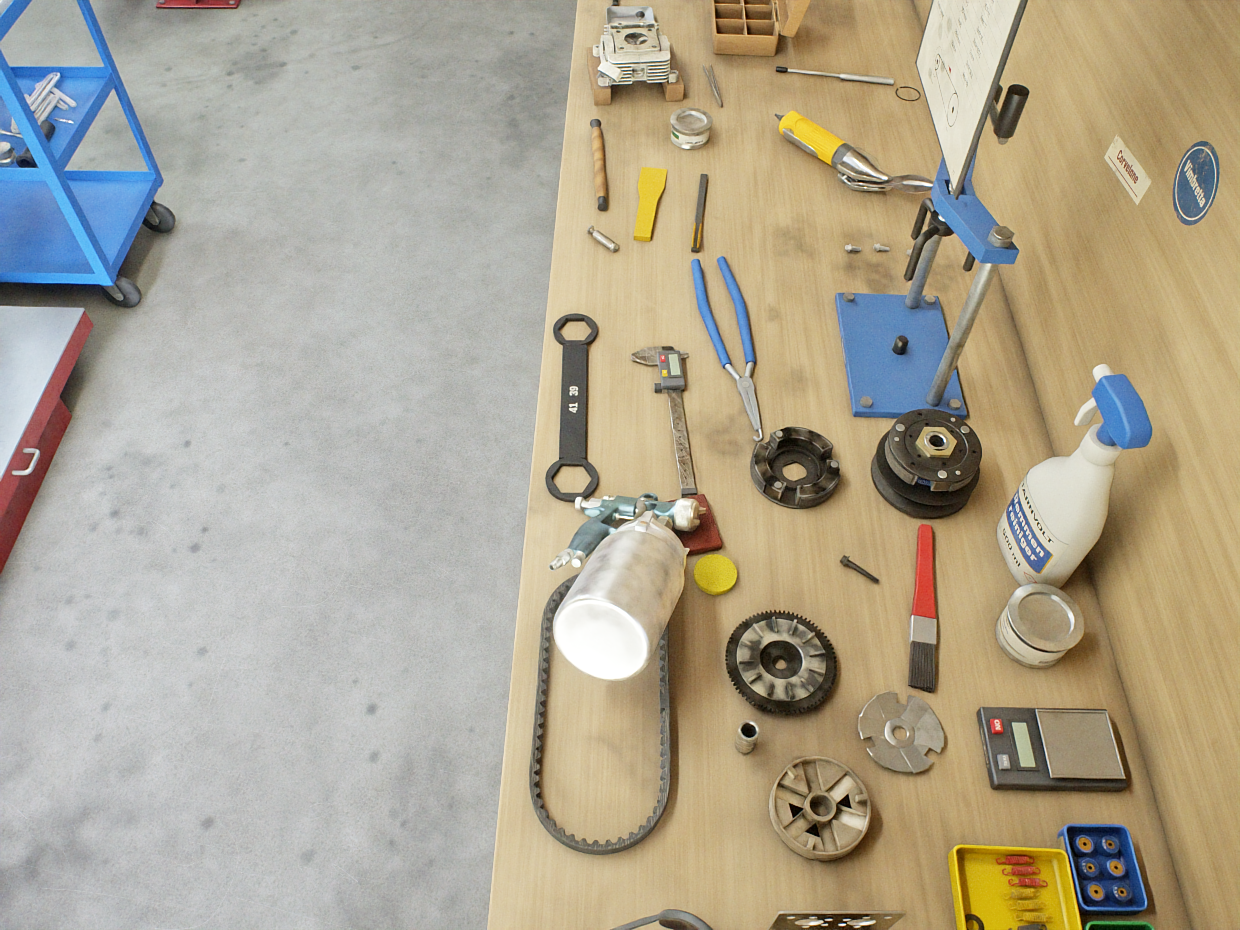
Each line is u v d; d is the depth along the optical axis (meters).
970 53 0.853
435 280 2.644
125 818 1.779
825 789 0.912
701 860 0.891
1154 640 0.940
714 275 1.359
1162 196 0.946
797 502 1.118
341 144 3.004
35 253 2.497
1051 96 1.206
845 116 1.591
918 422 1.120
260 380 2.423
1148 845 0.902
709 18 1.769
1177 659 0.899
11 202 2.620
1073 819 0.916
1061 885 0.876
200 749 1.860
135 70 3.246
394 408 2.374
